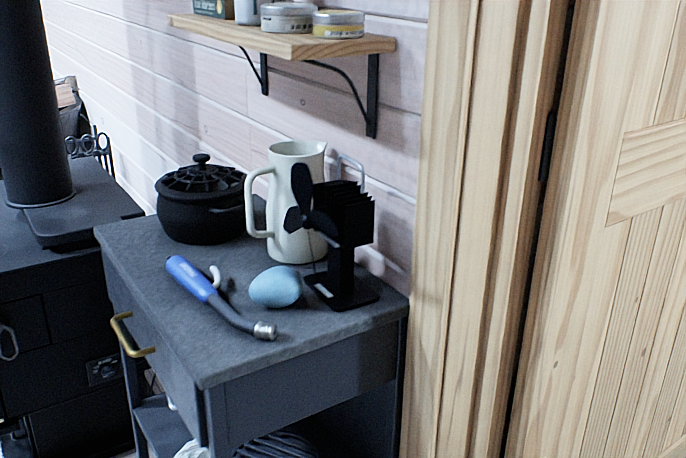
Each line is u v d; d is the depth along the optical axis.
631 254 1.028
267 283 0.868
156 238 1.111
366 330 0.883
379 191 0.946
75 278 1.452
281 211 0.988
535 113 0.810
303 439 1.211
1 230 1.530
